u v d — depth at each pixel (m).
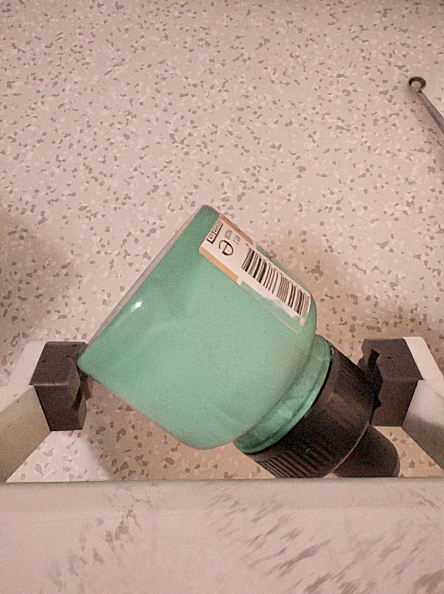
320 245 0.237
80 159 0.253
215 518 0.078
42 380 0.115
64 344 0.125
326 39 0.270
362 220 0.241
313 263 0.235
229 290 0.099
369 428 0.127
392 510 0.079
